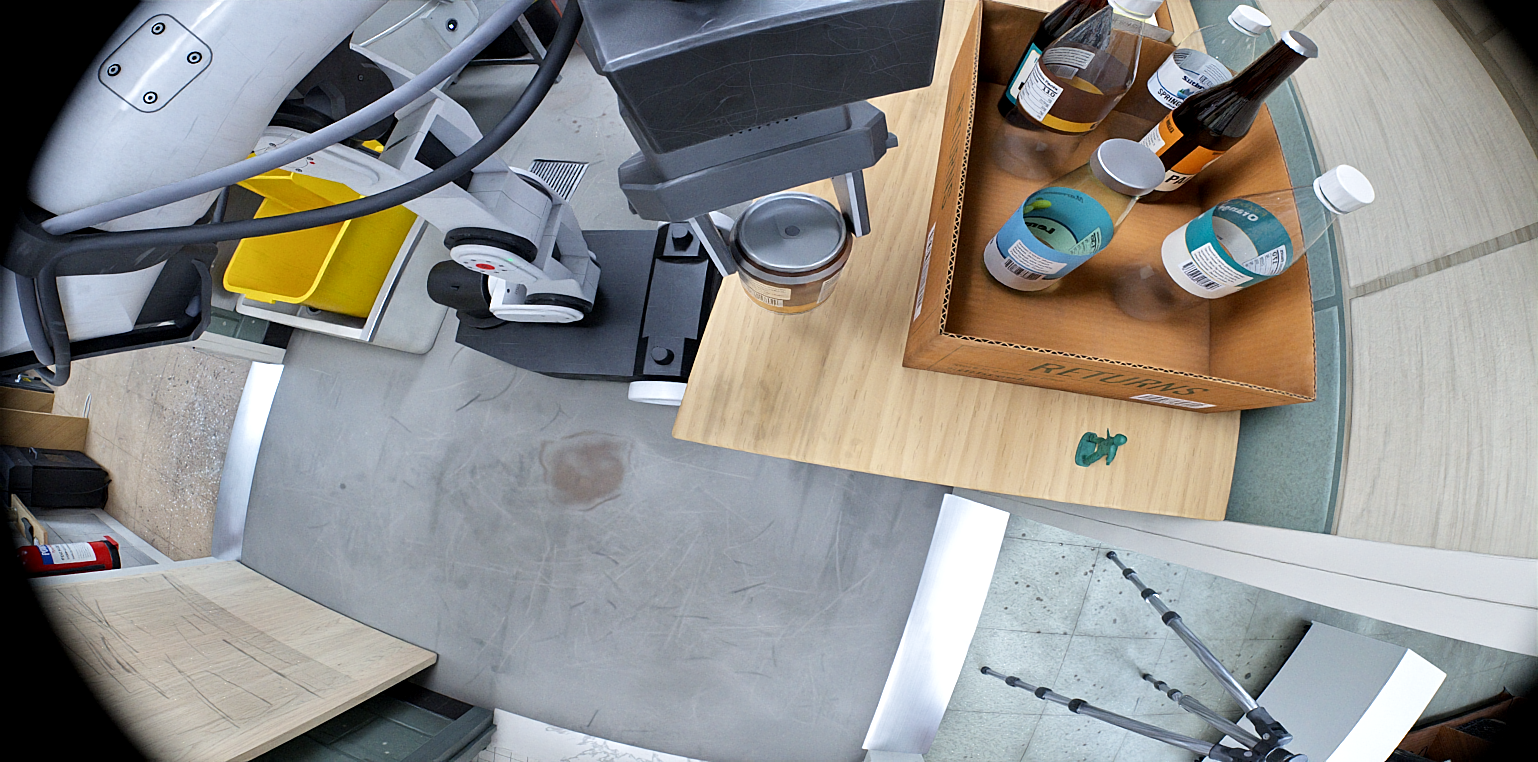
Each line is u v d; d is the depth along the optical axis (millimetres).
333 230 1194
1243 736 577
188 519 1185
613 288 1183
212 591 930
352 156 400
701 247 1165
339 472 1243
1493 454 179
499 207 631
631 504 1249
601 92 1504
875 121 202
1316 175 357
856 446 397
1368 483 268
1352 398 302
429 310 1265
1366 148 294
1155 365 409
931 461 396
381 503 1230
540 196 716
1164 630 1190
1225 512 389
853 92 102
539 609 1187
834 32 82
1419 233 250
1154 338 414
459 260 689
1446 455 212
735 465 1273
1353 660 927
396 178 455
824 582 1218
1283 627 1183
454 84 1525
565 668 1155
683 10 78
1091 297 420
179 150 71
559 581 1204
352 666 919
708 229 238
